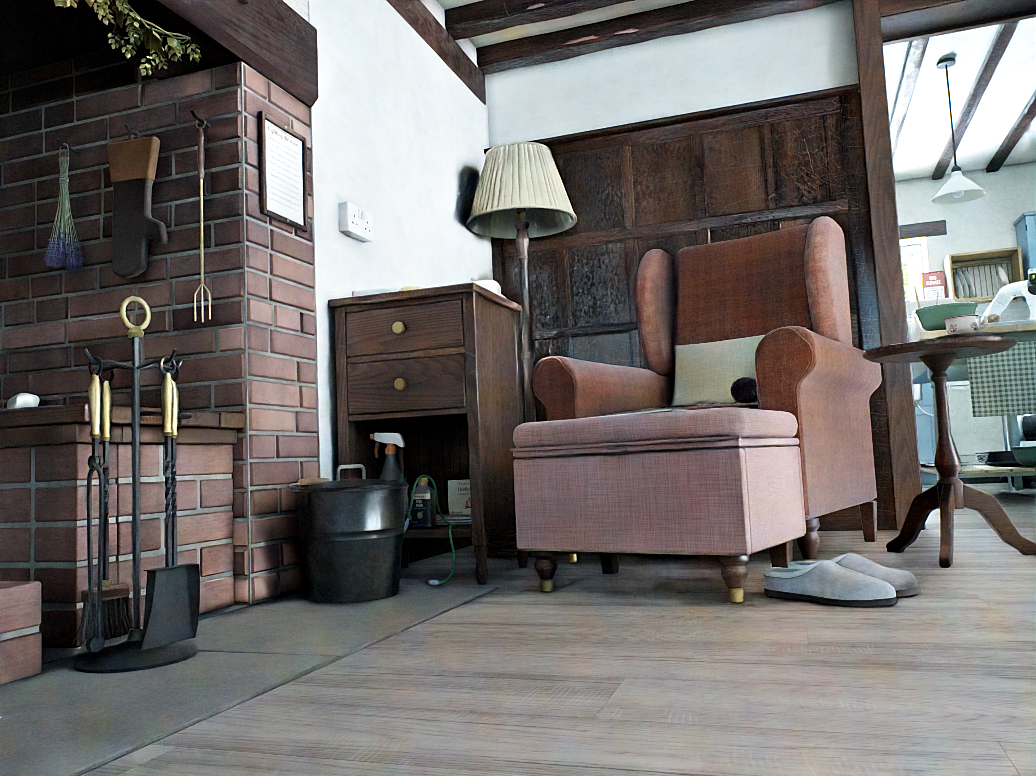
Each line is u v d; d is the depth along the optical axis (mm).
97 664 1351
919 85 5245
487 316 2334
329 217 2438
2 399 2288
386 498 1980
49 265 2169
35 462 1619
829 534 3056
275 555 2080
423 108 3132
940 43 4707
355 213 2514
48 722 1081
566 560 2558
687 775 818
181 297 2108
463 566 2590
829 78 3329
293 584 2144
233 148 2086
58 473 1598
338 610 1847
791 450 2002
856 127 3254
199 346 2077
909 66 4899
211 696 1172
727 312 3002
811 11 3370
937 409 2324
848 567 1799
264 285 2118
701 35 3510
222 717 1086
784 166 3343
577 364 2555
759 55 3426
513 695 1127
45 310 2253
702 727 960
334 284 2437
